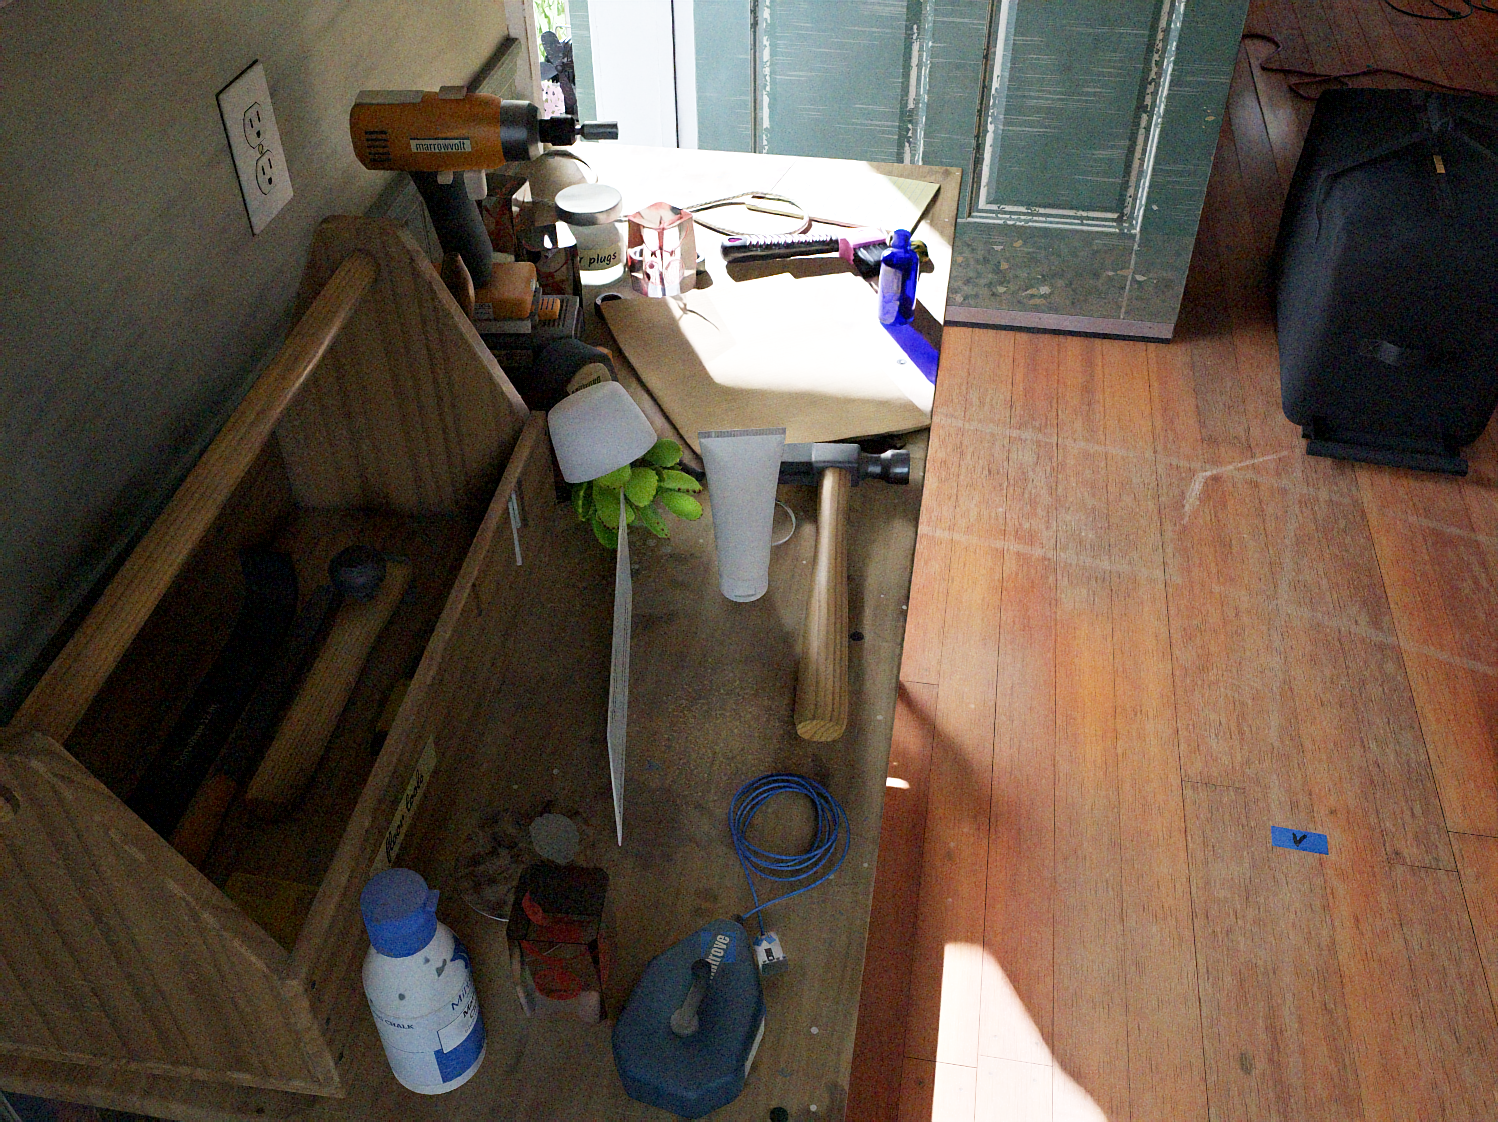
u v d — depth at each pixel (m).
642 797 0.918
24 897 0.669
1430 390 2.546
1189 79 2.541
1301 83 3.922
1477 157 2.563
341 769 0.923
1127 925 1.834
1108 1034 1.716
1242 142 3.642
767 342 1.331
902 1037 1.715
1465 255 2.379
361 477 1.105
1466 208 2.416
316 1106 0.758
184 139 0.998
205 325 1.052
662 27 2.684
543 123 1.174
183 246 1.011
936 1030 1.722
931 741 2.081
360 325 1.008
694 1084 0.734
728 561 1.035
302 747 0.904
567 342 1.204
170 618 0.954
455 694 0.893
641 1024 0.760
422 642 1.014
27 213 0.841
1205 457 2.608
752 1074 0.770
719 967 0.786
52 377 0.881
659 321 1.355
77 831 0.625
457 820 0.905
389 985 0.700
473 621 0.918
